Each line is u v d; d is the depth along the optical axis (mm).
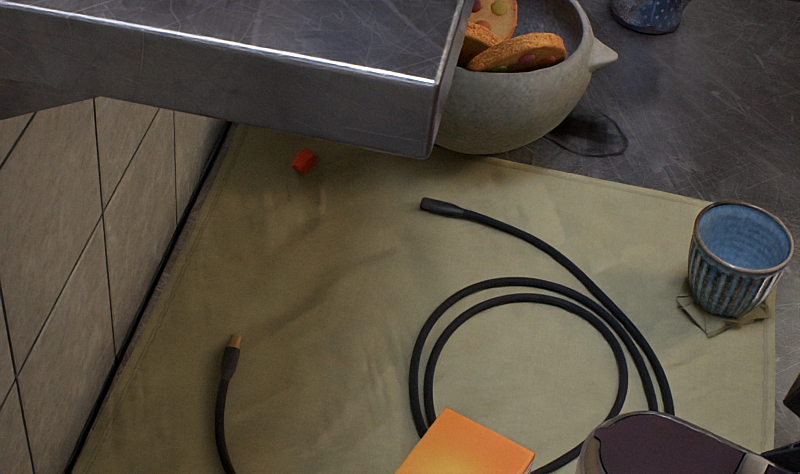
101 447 949
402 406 1002
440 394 1013
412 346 1046
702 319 1087
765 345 1079
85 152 843
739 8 1446
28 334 804
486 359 1043
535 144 1241
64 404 906
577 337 1068
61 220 824
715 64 1363
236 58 411
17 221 747
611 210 1182
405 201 1167
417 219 1151
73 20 414
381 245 1124
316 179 1177
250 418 981
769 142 1276
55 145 785
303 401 997
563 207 1179
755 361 1065
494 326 1069
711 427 1011
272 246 1112
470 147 1152
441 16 429
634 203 1192
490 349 1051
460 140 1139
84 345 926
